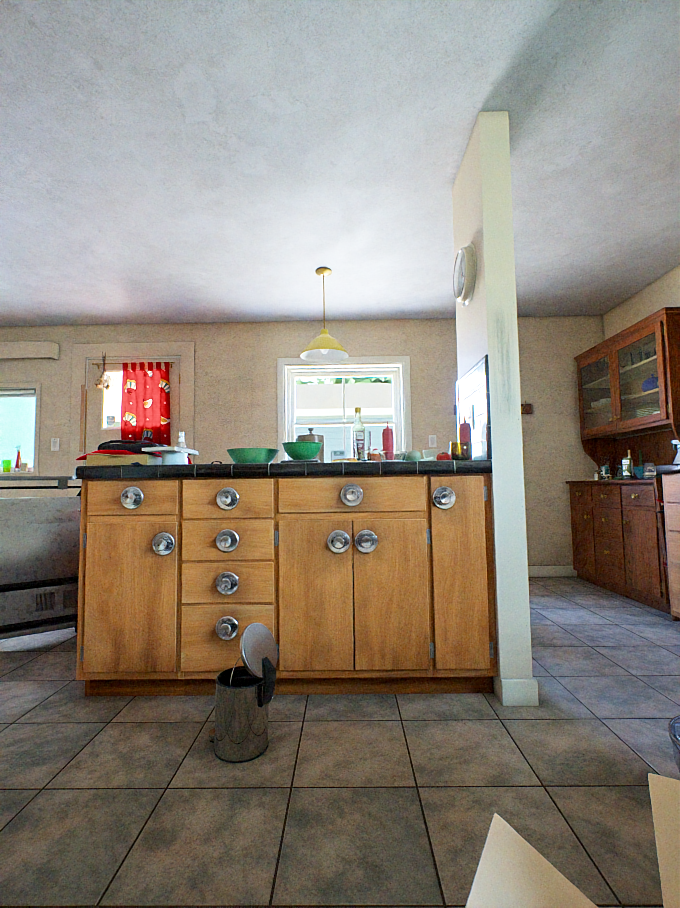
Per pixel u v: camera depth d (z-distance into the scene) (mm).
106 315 3927
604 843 1017
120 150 2013
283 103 1778
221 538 1710
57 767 1323
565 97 1768
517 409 1742
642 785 1212
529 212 2517
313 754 1369
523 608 1688
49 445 4070
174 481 1757
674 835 411
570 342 4074
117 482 1760
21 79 1658
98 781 1257
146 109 1797
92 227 2603
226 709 1346
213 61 1599
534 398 4042
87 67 1615
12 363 4130
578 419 4023
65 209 2432
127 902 888
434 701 1693
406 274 3238
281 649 1706
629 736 1443
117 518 1760
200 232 2669
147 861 985
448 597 1712
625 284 3452
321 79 1675
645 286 3493
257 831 1067
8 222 2543
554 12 1448
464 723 1535
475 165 1889
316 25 1478
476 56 1593
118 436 4070
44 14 1433
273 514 1753
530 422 4027
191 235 2700
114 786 1235
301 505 1744
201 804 1160
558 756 1343
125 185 2246
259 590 1723
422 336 4097
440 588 1714
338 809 1135
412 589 1715
